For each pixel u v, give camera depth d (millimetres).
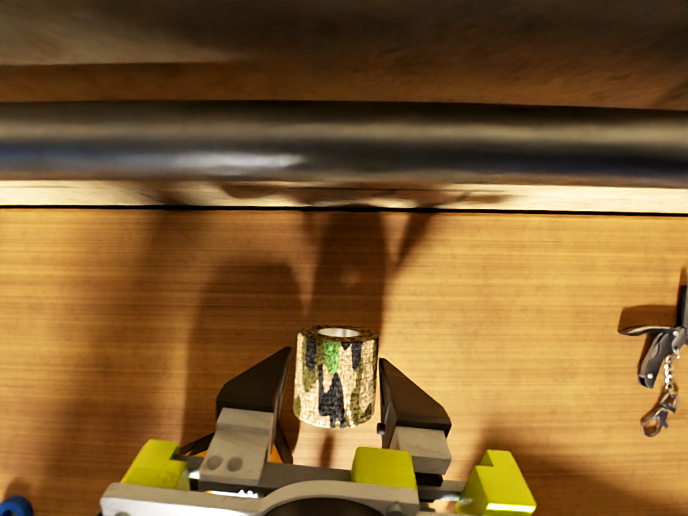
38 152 66
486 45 65
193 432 228
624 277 232
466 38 63
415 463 133
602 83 77
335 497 107
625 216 234
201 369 230
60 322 231
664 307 231
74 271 232
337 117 65
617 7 54
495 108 66
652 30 59
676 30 58
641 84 76
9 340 230
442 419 146
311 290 232
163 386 229
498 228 233
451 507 226
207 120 64
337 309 231
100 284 232
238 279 232
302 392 187
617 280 232
